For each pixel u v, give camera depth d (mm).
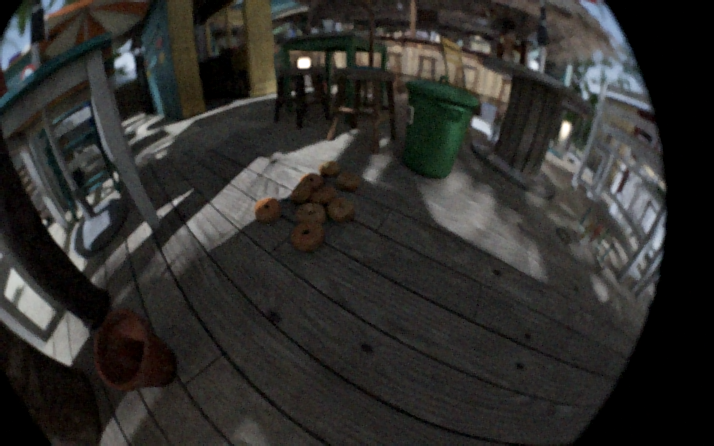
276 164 1026
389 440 187
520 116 772
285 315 435
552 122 587
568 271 341
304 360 350
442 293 444
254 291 486
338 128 1465
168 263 544
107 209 667
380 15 4123
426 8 3164
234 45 6657
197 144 1400
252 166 1022
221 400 261
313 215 648
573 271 327
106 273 472
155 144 1588
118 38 1807
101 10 678
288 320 425
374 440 193
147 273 500
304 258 571
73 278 265
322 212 662
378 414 240
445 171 857
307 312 441
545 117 606
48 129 277
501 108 2081
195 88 2144
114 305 383
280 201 782
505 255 496
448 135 726
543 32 351
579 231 465
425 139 798
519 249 501
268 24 2412
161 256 560
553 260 411
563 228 519
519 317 316
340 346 372
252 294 478
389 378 300
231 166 1039
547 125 620
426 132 776
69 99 422
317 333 399
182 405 228
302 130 1444
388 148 1165
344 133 1373
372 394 279
